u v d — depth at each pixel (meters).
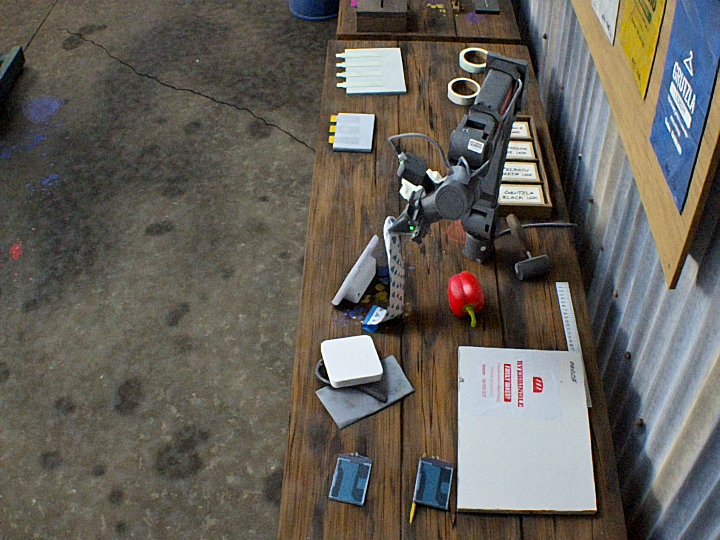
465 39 2.445
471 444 1.397
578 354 1.525
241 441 2.425
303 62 3.860
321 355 1.556
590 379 1.503
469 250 1.710
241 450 2.403
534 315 1.616
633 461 1.532
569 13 2.088
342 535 1.297
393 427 1.442
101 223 3.102
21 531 2.184
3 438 2.410
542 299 1.644
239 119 3.547
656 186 1.225
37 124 3.592
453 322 1.607
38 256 2.983
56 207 3.177
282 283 2.870
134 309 2.793
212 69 3.842
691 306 1.230
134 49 4.014
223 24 4.149
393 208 1.838
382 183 1.898
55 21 4.304
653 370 1.442
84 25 4.239
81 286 2.871
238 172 3.294
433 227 1.794
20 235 3.067
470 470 1.361
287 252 2.974
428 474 1.363
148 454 2.389
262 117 3.553
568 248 1.745
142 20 4.230
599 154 1.841
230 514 2.254
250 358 2.643
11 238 3.056
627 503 1.529
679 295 1.306
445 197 1.327
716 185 1.132
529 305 1.634
